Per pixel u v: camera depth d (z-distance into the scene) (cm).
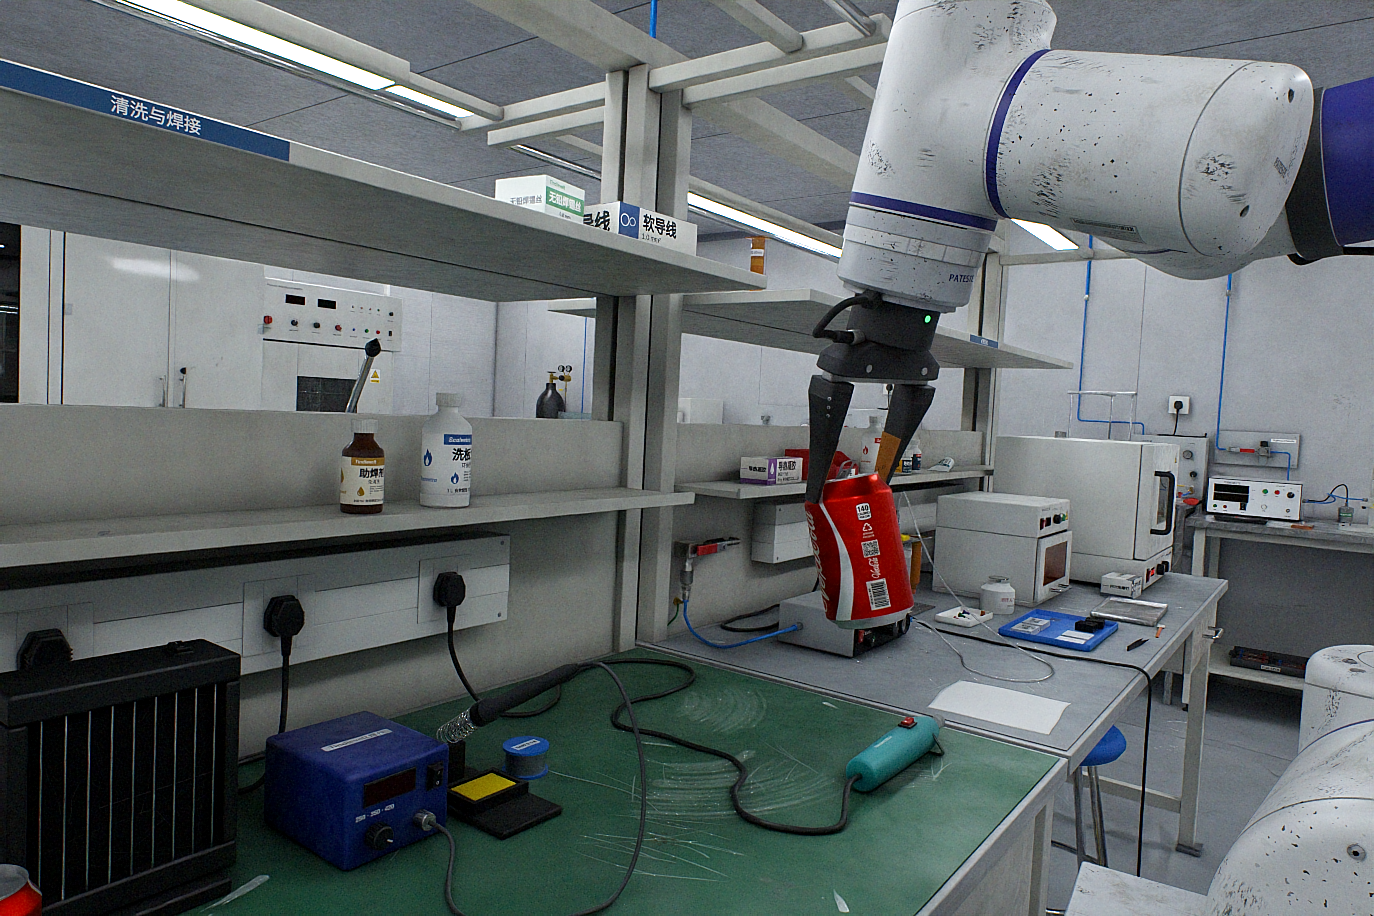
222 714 73.2
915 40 54.8
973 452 287.4
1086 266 474.7
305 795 80.0
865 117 363.7
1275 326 424.1
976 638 170.2
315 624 100.4
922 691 136.2
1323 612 413.7
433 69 333.8
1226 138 43.6
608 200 150.3
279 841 81.5
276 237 107.5
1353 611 406.9
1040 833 117.2
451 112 378.3
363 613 105.2
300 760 80.4
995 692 137.3
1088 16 265.0
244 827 83.8
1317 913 37.9
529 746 99.1
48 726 63.7
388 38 307.0
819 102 348.9
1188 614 204.2
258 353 474.5
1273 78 43.5
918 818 92.6
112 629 83.7
